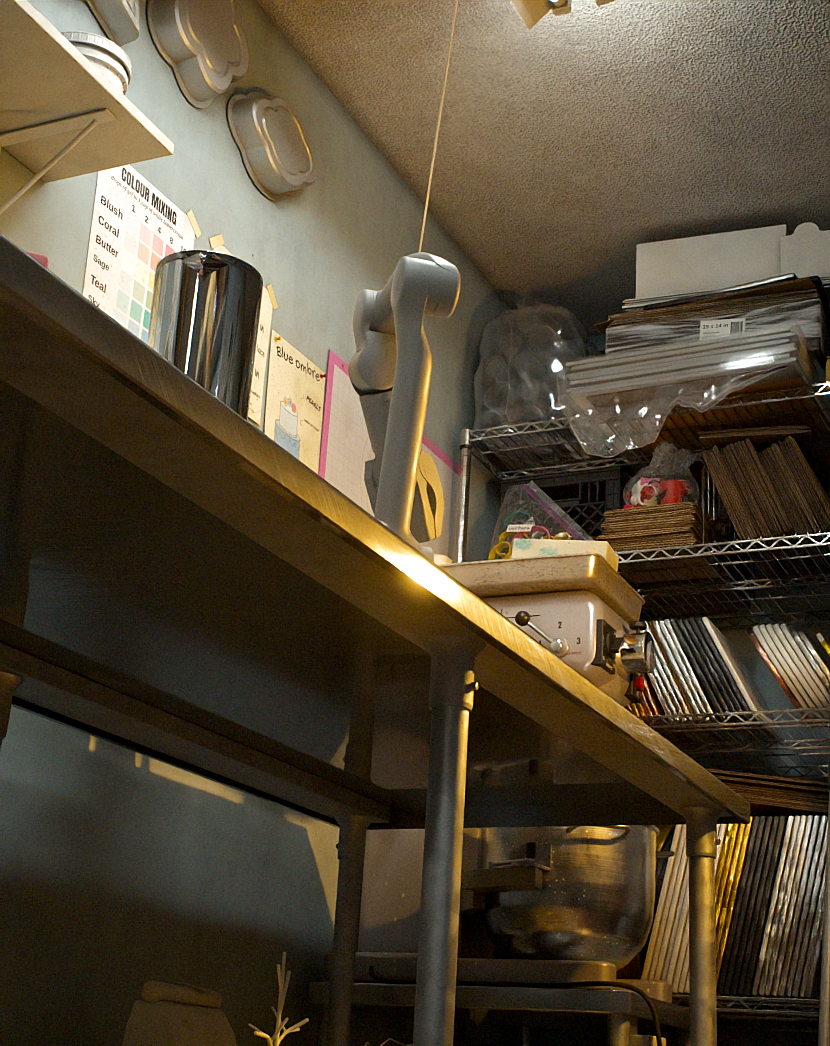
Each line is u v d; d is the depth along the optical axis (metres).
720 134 3.472
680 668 3.451
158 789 2.583
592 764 2.449
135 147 2.357
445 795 1.682
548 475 3.862
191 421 1.204
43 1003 2.281
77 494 1.469
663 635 3.492
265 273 3.069
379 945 3.014
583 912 2.831
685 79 3.299
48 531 1.571
